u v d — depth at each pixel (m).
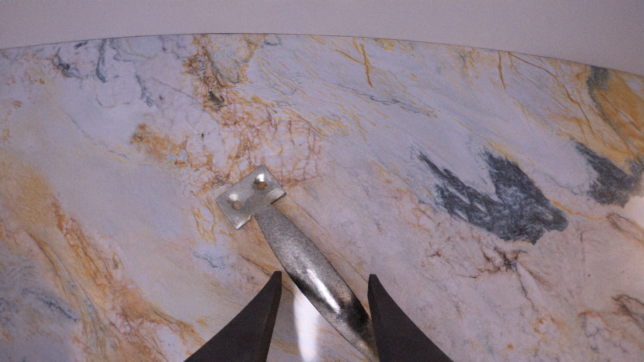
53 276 0.213
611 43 0.246
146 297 0.210
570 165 0.241
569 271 0.214
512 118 0.254
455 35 0.268
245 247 0.222
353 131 0.250
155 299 0.210
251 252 0.221
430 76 0.267
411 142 0.247
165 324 0.204
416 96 0.261
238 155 0.244
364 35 0.278
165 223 0.227
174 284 0.213
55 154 0.246
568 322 0.202
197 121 0.254
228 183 0.237
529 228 0.225
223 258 0.219
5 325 0.199
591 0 0.212
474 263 0.217
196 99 0.261
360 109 0.257
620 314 0.201
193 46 0.280
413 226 0.226
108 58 0.278
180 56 0.276
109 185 0.237
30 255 0.218
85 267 0.216
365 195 0.234
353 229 0.226
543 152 0.244
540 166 0.241
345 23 0.267
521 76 0.269
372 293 0.170
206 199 0.233
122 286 0.212
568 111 0.257
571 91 0.264
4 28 0.264
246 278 0.215
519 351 0.197
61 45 0.287
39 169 0.242
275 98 0.260
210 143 0.248
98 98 0.264
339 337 0.203
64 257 0.218
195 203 0.232
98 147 0.248
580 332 0.199
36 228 0.225
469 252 0.220
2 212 0.229
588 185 0.235
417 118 0.254
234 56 0.275
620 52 0.253
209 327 0.204
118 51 0.281
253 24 0.273
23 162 0.244
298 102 0.259
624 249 0.217
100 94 0.265
